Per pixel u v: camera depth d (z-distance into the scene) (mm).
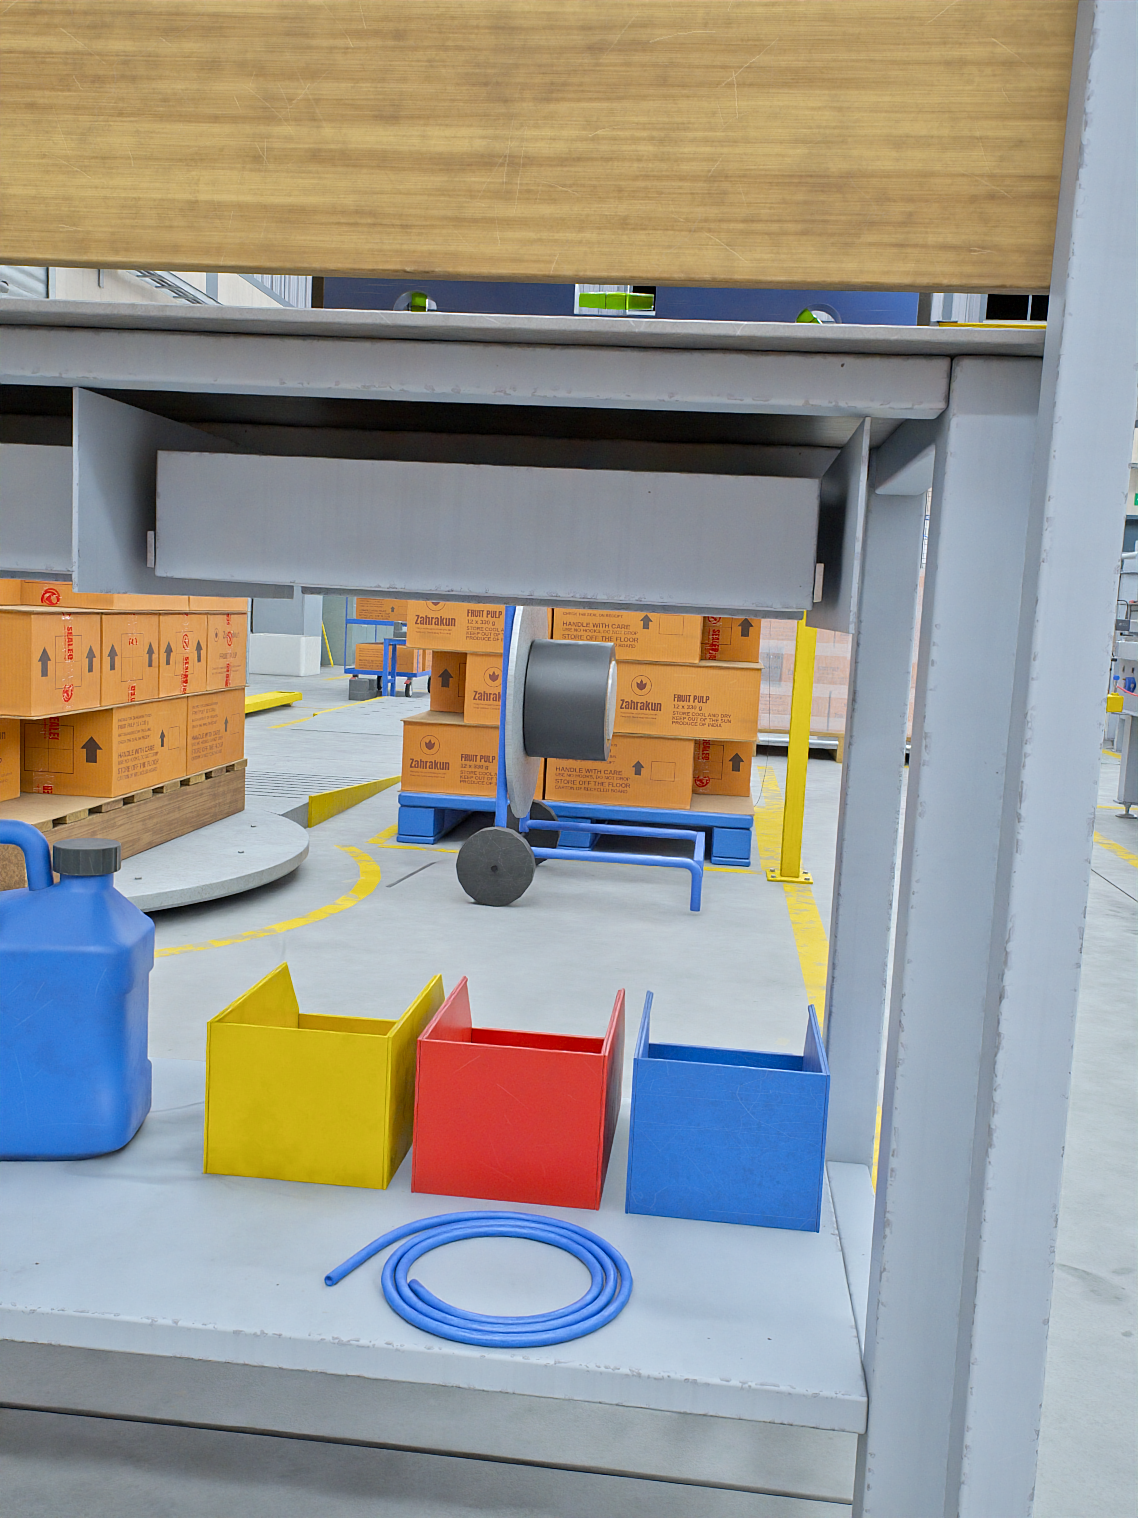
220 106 753
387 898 3142
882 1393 826
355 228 752
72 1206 1031
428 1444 1131
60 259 772
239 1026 1082
